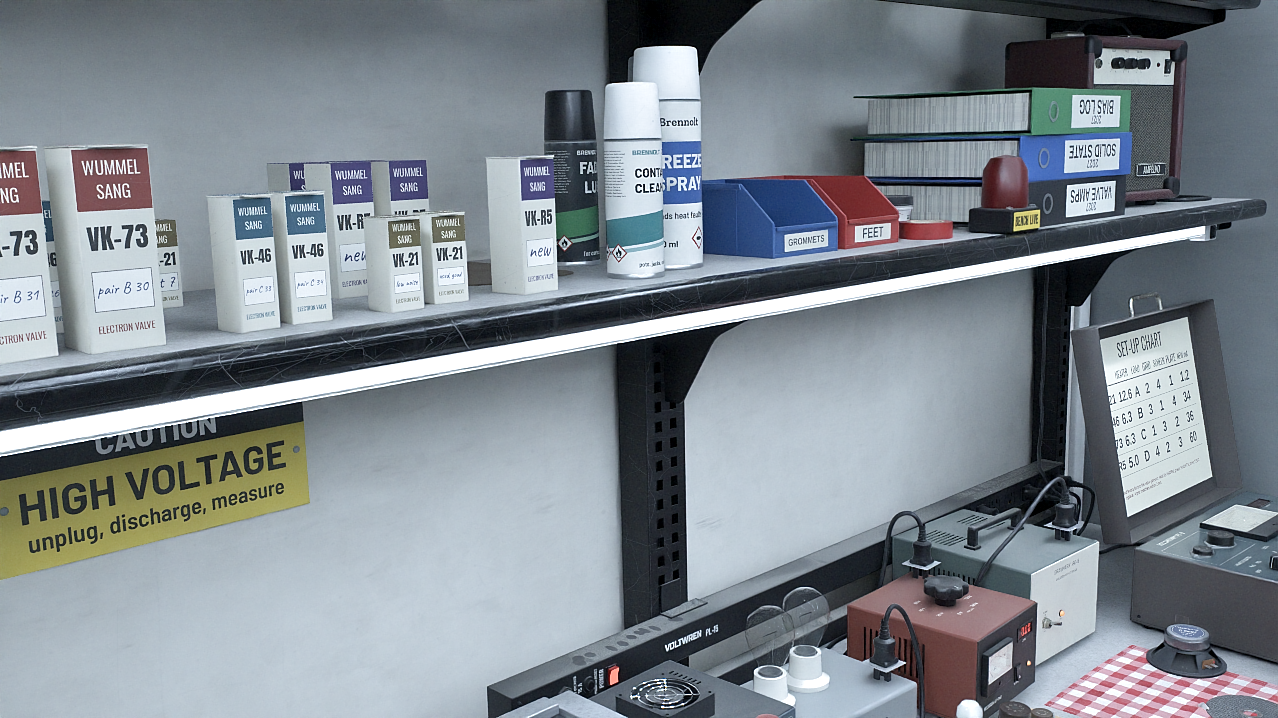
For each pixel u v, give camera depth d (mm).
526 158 974
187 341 791
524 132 1400
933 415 2095
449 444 1374
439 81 1311
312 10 1198
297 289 851
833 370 1875
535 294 990
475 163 1356
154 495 1136
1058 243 1516
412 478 1343
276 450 1219
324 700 1295
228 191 1157
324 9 1207
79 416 704
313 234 853
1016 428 2310
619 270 1081
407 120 1288
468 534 1407
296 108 1197
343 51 1226
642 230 1071
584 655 1446
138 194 756
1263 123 2152
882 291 1298
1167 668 1673
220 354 759
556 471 1493
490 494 1424
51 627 1086
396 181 1017
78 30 1046
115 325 756
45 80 1032
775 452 1796
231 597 1206
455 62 1323
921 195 1626
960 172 1580
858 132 1853
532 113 1405
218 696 1208
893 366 1991
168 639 1165
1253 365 2220
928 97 1726
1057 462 2234
